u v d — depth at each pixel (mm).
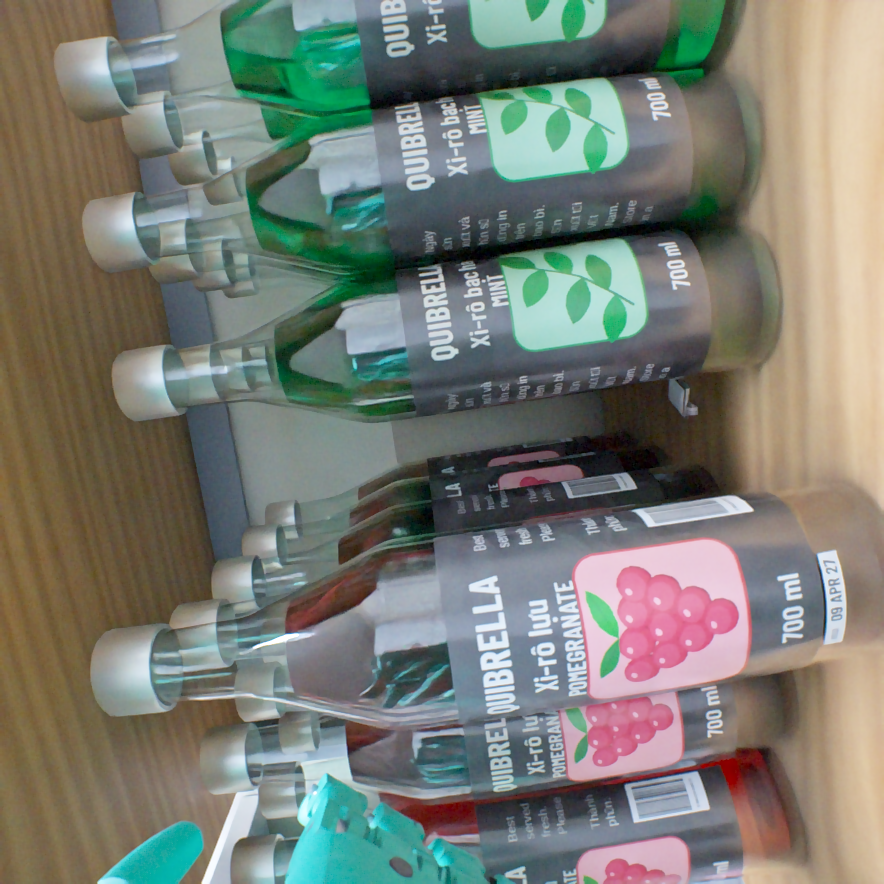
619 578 240
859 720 278
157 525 535
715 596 236
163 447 570
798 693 329
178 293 620
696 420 419
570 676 238
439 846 198
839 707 292
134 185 585
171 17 596
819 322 271
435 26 281
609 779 340
